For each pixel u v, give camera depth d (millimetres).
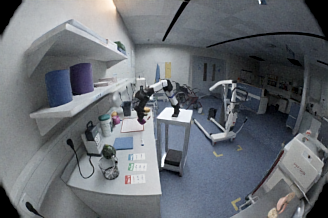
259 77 5362
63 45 281
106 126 843
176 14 1561
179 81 4922
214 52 4747
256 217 204
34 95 255
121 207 485
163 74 4725
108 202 454
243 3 772
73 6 341
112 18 1163
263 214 196
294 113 1838
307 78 1023
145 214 555
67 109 265
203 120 3221
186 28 2393
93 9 612
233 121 1779
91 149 621
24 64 156
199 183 1298
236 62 4991
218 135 2059
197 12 1466
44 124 276
